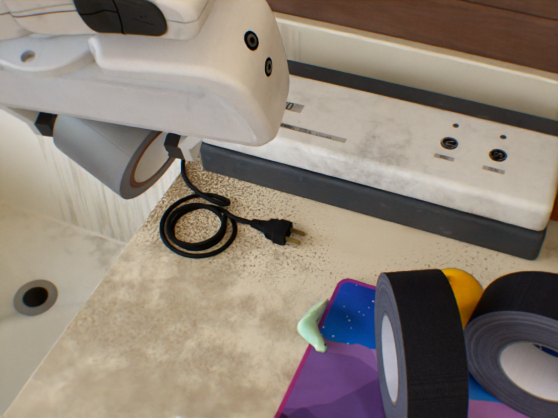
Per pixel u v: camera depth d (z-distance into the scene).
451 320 0.532
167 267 0.756
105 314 0.716
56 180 1.212
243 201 0.817
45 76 0.309
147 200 1.145
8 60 0.308
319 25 0.892
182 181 0.839
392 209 0.770
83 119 0.395
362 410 0.634
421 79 0.877
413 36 0.864
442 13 0.827
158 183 1.105
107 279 0.747
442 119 0.780
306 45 0.913
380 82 0.843
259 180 0.822
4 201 1.324
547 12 0.773
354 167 0.748
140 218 1.184
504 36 0.815
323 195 0.797
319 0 0.884
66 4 0.250
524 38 0.806
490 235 0.740
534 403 0.606
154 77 0.295
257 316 0.711
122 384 0.662
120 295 0.733
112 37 0.297
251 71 0.302
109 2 0.247
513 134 0.761
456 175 0.722
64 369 0.676
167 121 0.347
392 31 0.872
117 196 1.170
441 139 0.758
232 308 0.718
